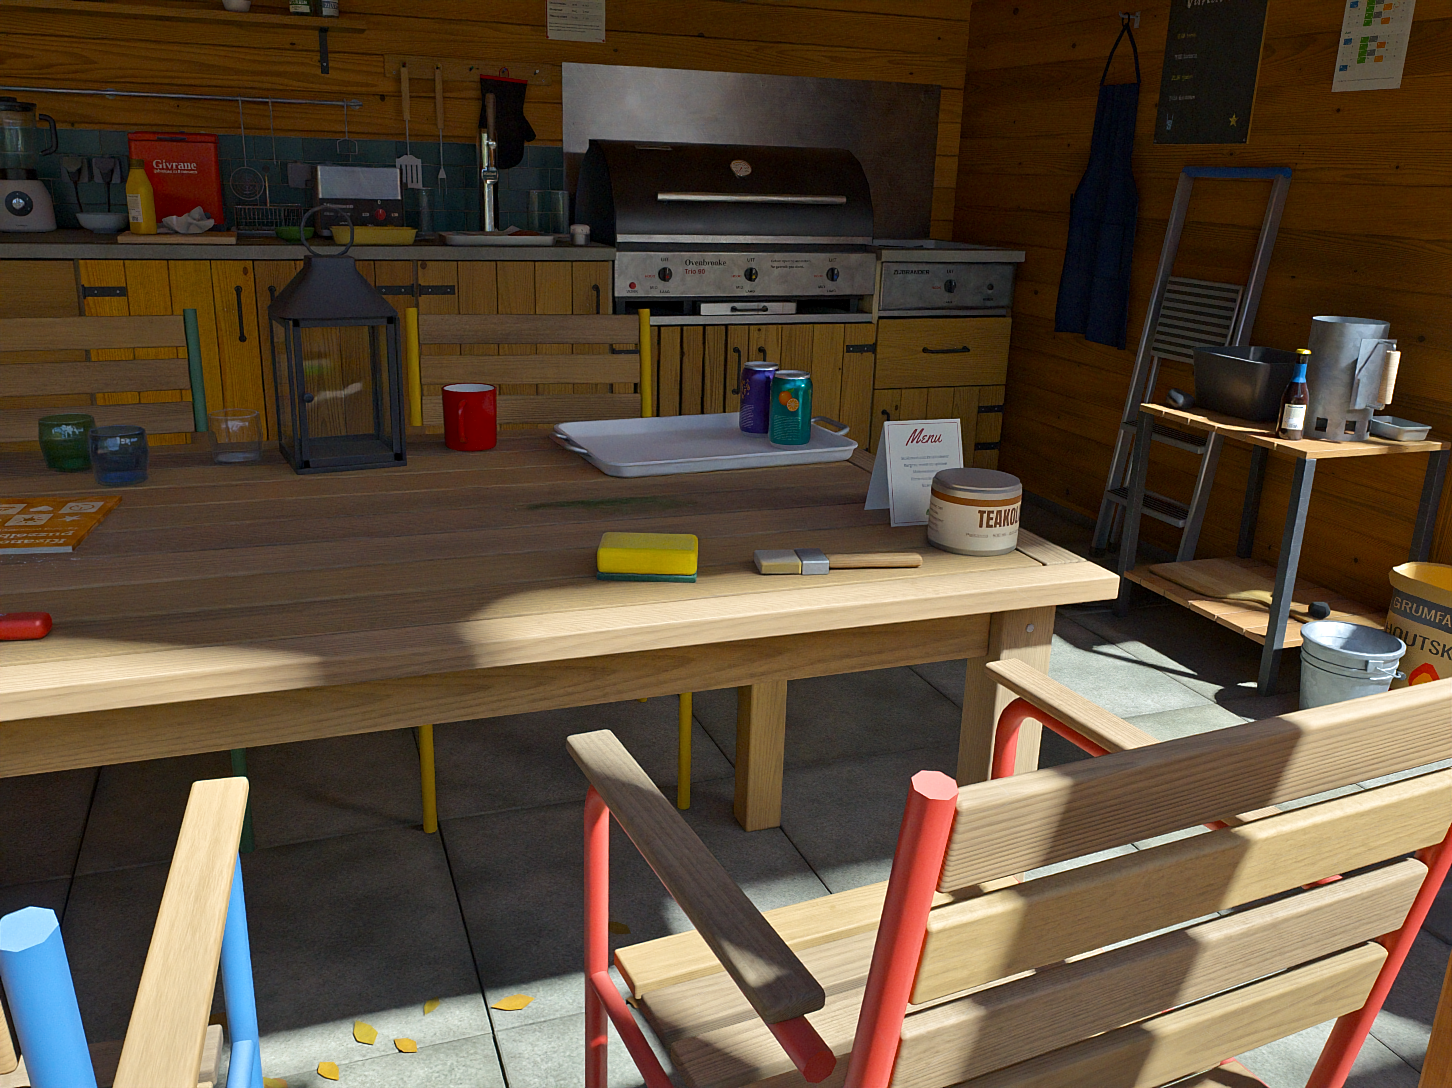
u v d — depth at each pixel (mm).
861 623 1236
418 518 1467
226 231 3928
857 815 2297
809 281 4052
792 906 1237
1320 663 2664
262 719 1118
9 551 1291
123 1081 678
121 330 2250
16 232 3586
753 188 3966
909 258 4123
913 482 1503
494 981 1801
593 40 4214
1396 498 3037
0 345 2174
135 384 2269
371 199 3680
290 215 4031
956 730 2662
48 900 1960
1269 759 701
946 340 4294
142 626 1108
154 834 2159
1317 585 3258
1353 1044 941
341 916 1943
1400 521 3031
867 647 1329
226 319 3461
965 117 4752
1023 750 1420
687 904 864
